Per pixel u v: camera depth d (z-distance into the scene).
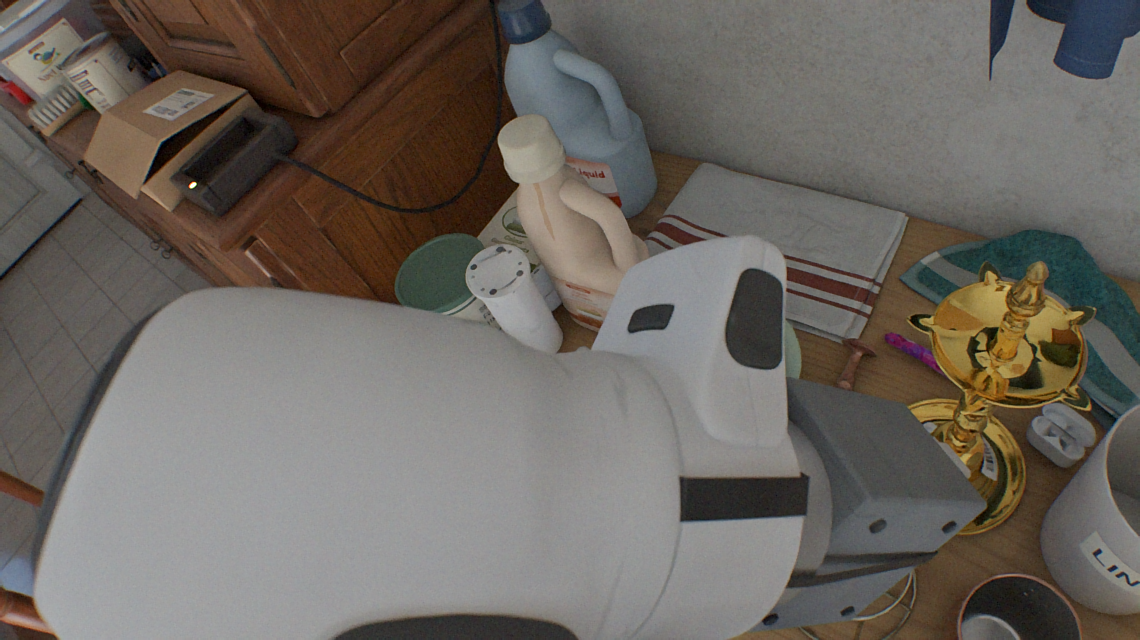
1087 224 0.609
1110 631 0.447
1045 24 0.490
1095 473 0.394
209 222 0.685
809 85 0.697
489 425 0.132
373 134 0.781
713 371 0.174
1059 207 0.617
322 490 0.112
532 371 0.151
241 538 0.105
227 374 0.112
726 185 0.844
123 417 0.101
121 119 0.776
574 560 0.140
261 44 0.642
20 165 2.574
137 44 1.029
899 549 0.220
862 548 0.208
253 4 0.621
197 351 0.112
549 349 0.757
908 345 0.630
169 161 0.707
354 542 0.113
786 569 0.172
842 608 0.245
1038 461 0.543
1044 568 0.491
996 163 0.626
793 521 0.172
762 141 0.810
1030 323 0.408
